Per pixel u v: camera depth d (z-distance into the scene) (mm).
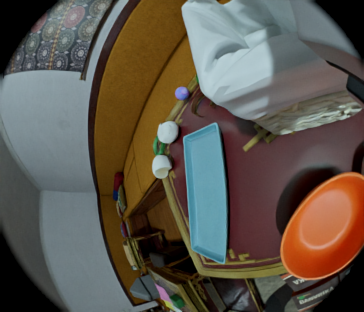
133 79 783
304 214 76
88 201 1999
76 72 512
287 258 56
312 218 65
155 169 298
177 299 231
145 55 648
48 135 717
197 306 211
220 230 175
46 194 1237
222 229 172
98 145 1167
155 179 859
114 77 688
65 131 858
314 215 64
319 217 57
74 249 1056
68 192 1741
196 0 61
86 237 1445
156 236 1483
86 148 1219
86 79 624
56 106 593
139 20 375
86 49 396
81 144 1127
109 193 2311
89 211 1875
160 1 272
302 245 62
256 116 52
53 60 253
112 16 282
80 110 813
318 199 65
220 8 70
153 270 493
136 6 263
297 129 96
